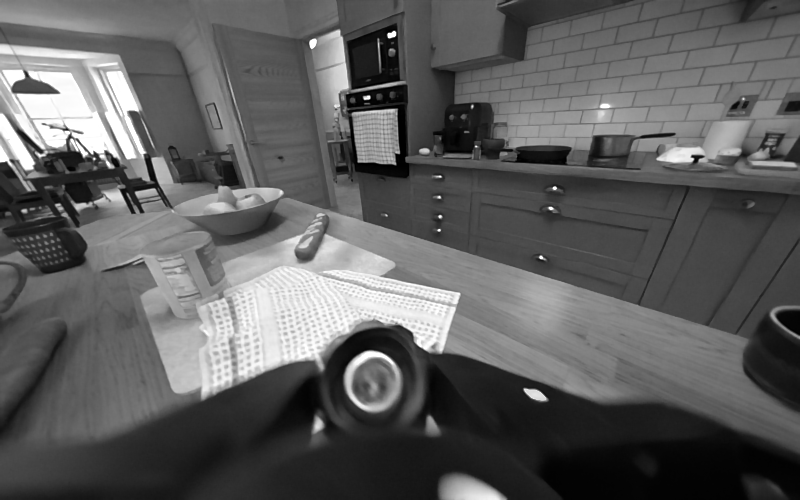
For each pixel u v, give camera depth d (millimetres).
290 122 3143
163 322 361
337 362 108
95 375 291
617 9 1341
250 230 661
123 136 6071
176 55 5880
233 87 2631
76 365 305
